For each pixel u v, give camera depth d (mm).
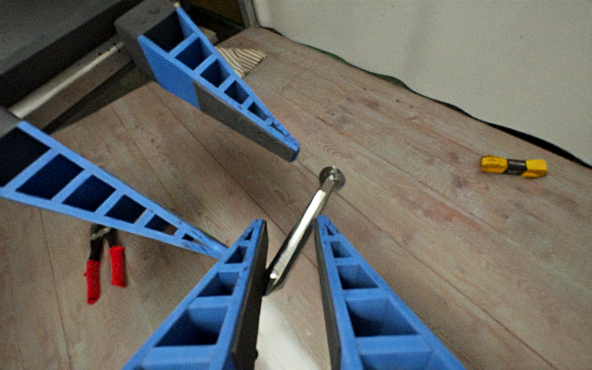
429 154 487
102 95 2395
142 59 107
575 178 416
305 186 489
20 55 82
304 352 337
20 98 88
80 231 511
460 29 443
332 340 50
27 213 562
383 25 554
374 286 58
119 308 409
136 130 675
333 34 692
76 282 447
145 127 676
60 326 407
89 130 708
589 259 348
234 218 472
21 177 73
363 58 650
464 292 348
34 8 87
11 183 72
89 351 379
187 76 99
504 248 372
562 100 408
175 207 508
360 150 519
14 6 86
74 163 84
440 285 358
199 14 1873
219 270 66
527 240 373
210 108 110
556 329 311
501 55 423
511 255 365
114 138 670
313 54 755
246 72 738
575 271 342
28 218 553
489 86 465
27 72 85
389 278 373
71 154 78
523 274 350
